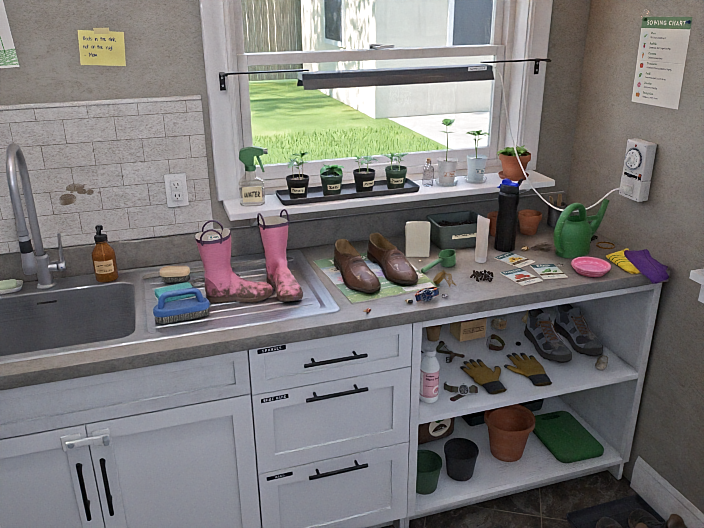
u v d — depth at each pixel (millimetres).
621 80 2328
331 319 1885
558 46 2458
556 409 2802
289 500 2084
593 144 2516
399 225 2501
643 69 2218
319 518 2150
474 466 2401
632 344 2387
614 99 2375
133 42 2011
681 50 2055
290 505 2092
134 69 2040
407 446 2144
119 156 2109
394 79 2169
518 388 2276
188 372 1811
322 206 2207
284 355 1886
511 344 2558
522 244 2423
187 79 2098
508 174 2461
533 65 2441
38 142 2021
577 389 2293
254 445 1958
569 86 2534
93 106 2033
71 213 2127
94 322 2151
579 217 2321
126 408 1784
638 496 2450
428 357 2150
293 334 1832
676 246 2178
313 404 1979
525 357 2441
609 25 2352
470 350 2518
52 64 1966
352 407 2028
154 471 1892
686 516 2266
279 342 1827
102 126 2061
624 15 2275
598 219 2370
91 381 1725
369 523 2215
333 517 2167
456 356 2478
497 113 2584
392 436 2109
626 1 2258
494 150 2640
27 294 2058
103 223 2170
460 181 2452
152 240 2230
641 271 2156
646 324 2287
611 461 2492
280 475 2026
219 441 1923
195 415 1858
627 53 2284
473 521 2374
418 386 2067
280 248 2037
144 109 2081
